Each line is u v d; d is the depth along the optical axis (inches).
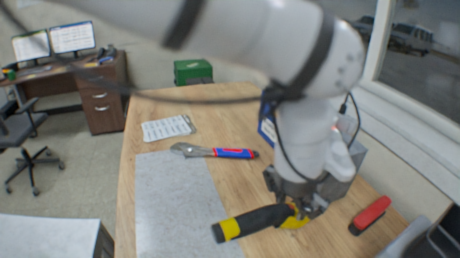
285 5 4.73
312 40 5.29
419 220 10.75
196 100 4.97
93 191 52.91
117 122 78.02
